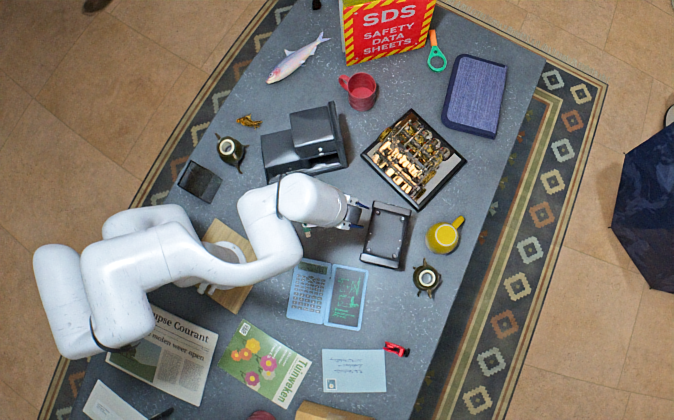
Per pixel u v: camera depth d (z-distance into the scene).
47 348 1.008
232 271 0.500
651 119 2.574
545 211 2.108
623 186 2.122
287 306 0.939
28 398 0.873
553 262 2.014
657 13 2.979
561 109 2.376
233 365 0.823
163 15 1.782
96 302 0.358
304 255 1.007
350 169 1.142
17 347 0.936
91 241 1.281
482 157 1.293
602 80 2.559
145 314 0.404
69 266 0.385
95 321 0.356
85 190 1.343
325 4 1.310
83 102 1.466
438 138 1.236
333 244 1.046
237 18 1.934
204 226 0.933
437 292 1.090
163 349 0.760
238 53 1.867
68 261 0.388
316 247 1.027
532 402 1.704
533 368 1.775
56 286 0.357
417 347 1.011
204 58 1.796
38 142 1.299
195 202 0.946
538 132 2.271
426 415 1.536
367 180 1.147
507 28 2.478
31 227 1.160
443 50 1.393
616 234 2.160
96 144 1.435
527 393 1.716
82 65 1.516
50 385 0.948
